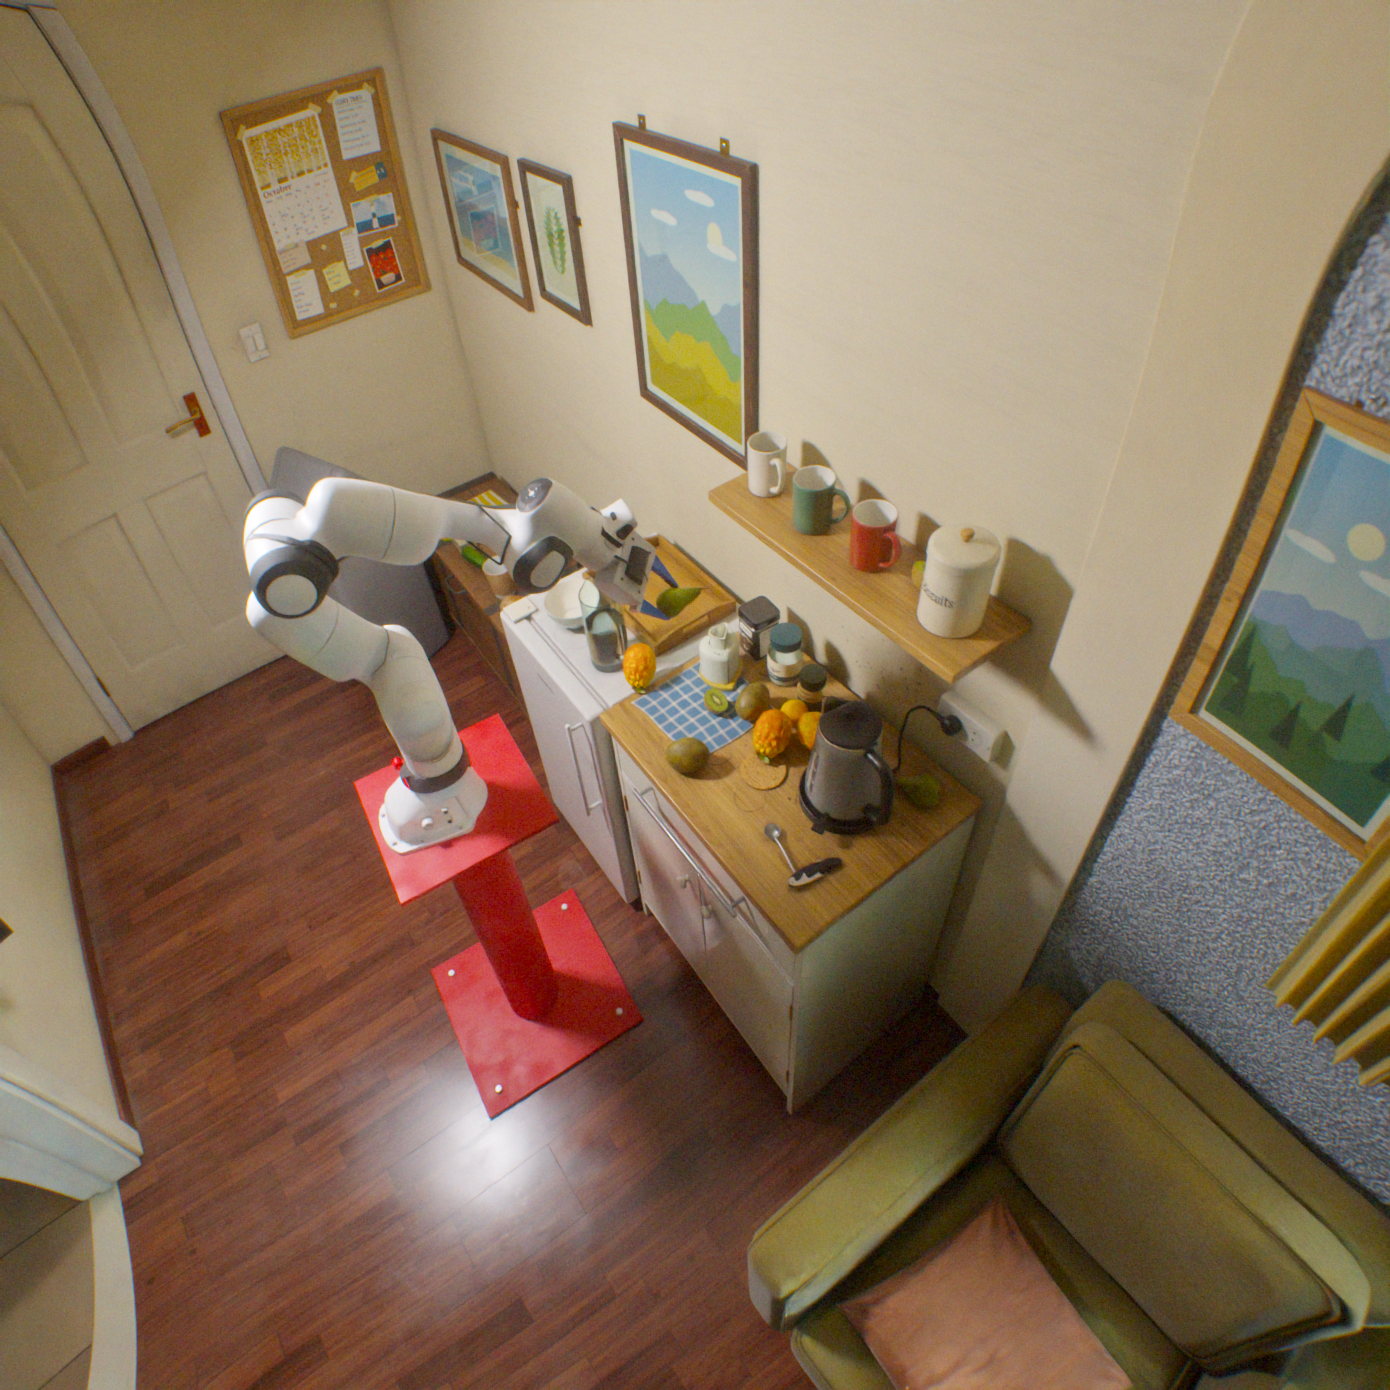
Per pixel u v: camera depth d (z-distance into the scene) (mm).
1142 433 1048
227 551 3042
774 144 1381
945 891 1864
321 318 2793
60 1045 2007
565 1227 1979
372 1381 1752
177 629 3086
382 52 2438
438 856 1653
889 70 1125
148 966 2504
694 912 2037
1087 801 1423
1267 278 827
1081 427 1145
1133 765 1329
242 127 2317
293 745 3083
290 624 1274
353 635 1353
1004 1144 1587
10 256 2165
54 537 2620
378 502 1227
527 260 2361
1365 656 923
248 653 3306
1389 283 759
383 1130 2154
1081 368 1104
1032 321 1134
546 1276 1907
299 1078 2257
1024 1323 1349
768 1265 1397
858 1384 1385
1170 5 809
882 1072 2172
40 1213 2025
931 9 1021
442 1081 2233
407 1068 2262
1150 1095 1287
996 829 1669
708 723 1855
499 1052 2263
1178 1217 1236
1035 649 1399
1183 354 953
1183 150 855
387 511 1233
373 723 3130
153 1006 2413
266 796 2930
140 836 2845
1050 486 1232
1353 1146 1241
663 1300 1860
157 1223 1991
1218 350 913
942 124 1101
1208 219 850
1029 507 1281
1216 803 1220
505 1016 2329
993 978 1928
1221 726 1151
